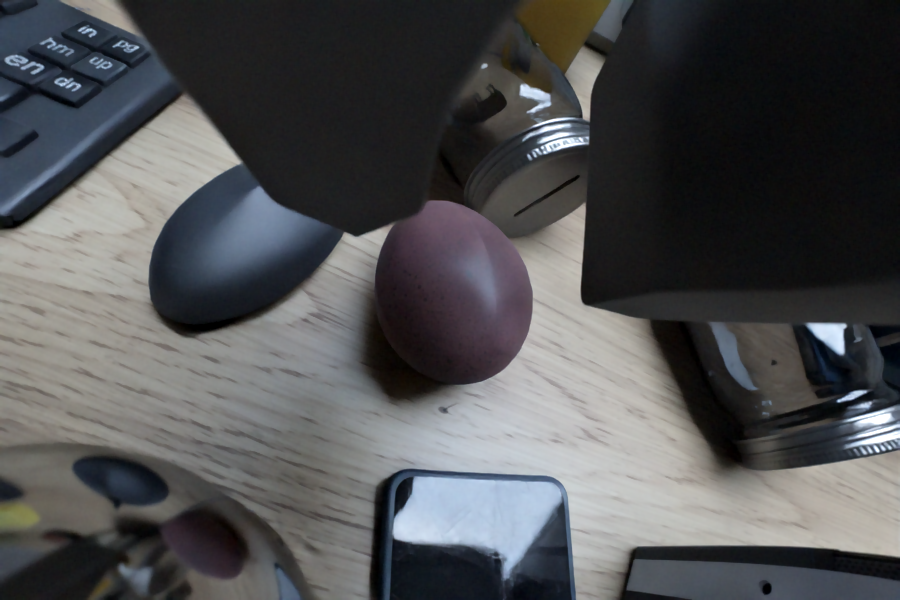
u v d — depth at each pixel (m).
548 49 0.314
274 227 0.151
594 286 0.073
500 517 0.144
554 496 0.154
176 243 0.137
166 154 0.185
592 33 0.403
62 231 0.151
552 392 0.187
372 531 0.138
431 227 0.141
